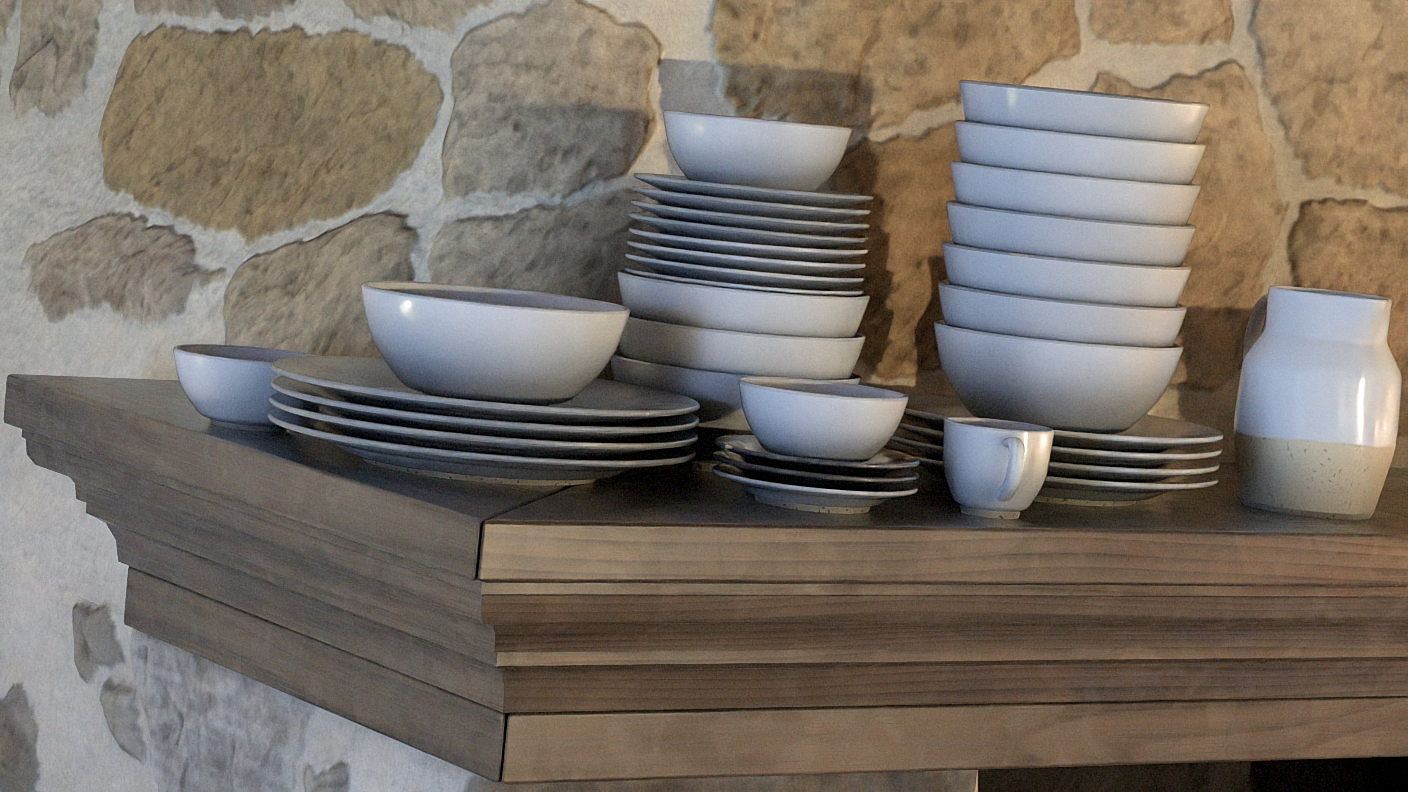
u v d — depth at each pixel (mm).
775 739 1976
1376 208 2581
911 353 2332
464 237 2198
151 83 2584
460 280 2185
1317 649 2164
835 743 1999
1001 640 2021
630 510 1876
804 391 2019
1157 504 2162
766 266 2061
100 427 2153
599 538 1819
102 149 2613
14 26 2818
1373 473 2180
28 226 2658
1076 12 2442
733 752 1961
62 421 2199
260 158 2408
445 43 2263
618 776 1922
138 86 2597
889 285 2323
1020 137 2088
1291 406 2166
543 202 2204
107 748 2323
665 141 2248
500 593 1803
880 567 1920
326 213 2308
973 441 1991
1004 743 2066
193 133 2503
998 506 1999
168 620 2214
